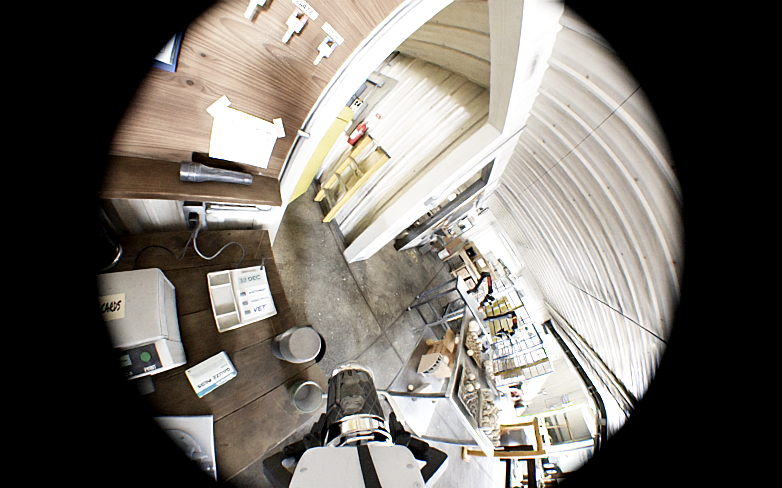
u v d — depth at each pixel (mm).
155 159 102
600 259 724
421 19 151
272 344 298
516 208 2242
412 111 1262
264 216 480
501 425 1102
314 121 297
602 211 548
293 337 210
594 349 1056
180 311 175
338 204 1677
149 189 92
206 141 169
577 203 783
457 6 309
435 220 2436
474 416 489
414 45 911
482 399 632
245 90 150
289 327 388
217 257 318
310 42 137
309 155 390
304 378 318
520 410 2242
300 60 159
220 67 90
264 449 122
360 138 1671
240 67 111
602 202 520
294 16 78
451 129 1086
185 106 93
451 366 1052
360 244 1631
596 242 714
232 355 224
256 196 292
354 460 50
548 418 2497
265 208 458
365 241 1587
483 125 917
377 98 1442
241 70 116
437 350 1343
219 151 204
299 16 83
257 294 348
